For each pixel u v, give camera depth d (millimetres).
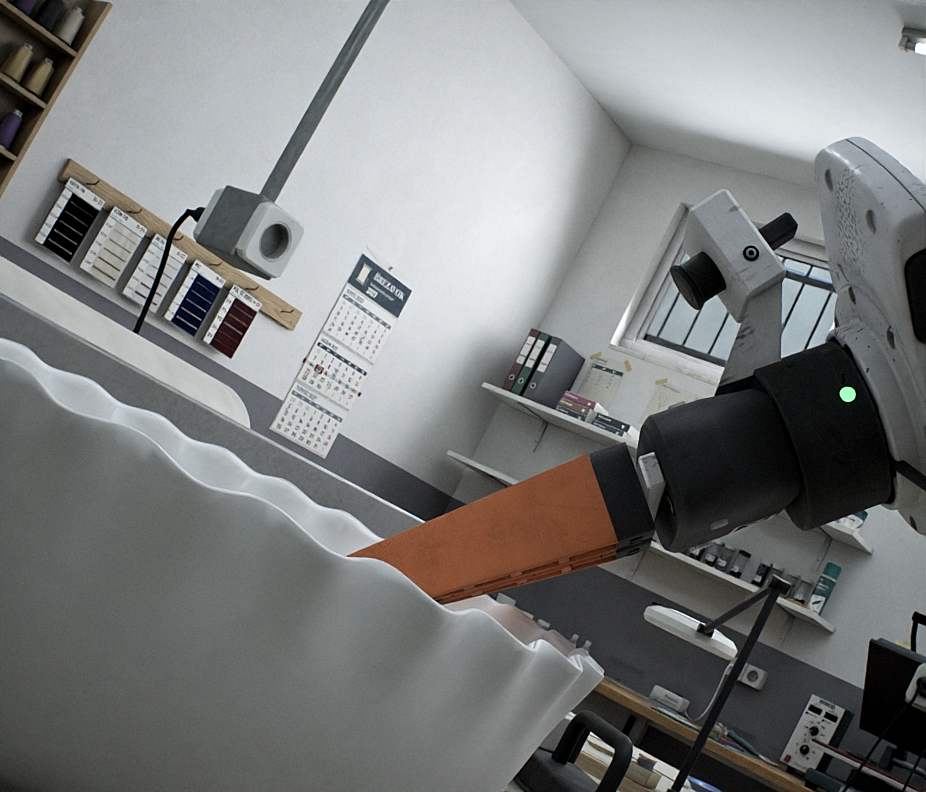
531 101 5101
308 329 4612
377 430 5033
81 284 3863
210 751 276
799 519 430
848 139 411
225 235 1433
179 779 278
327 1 4211
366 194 4616
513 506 412
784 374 418
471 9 4705
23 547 261
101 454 260
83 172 3724
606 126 5495
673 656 4737
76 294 3860
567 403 5137
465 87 4810
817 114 4469
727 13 4090
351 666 283
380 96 4518
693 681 4662
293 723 280
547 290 5539
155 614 265
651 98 5084
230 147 4117
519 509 411
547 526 408
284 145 4276
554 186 5365
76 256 3819
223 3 3915
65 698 267
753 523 439
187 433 872
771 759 4407
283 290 4471
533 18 4885
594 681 359
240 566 268
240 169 4175
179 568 264
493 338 5375
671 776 2556
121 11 3660
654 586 4878
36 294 1117
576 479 408
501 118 5006
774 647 4543
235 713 274
